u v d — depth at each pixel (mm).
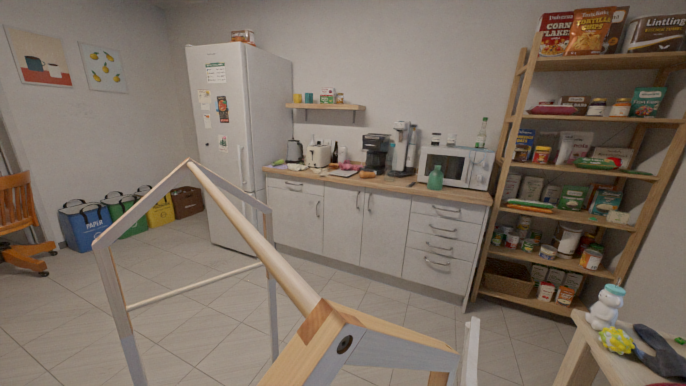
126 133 2660
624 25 1436
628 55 1220
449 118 1928
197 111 2081
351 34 2059
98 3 2302
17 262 1875
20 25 1918
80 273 1995
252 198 873
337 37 2111
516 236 1721
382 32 1961
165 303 1725
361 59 2079
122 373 1256
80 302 1700
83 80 2290
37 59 2011
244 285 1944
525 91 1416
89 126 2377
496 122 1811
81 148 2349
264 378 167
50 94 2116
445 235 1659
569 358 832
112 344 1408
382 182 1755
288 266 240
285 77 2264
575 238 1605
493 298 1925
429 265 1761
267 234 950
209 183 508
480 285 1888
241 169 1986
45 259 2156
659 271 1276
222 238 2392
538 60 1360
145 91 2763
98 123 2435
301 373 157
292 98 2440
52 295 1751
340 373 1305
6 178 1690
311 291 207
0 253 1850
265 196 2265
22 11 1916
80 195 2395
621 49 1384
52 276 1946
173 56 2937
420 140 2058
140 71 2690
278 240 2305
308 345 167
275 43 2359
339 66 2169
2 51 1861
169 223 2954
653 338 712
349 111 2239
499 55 1703
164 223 2903
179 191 3225
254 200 879
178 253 2339
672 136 1332
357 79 2136
